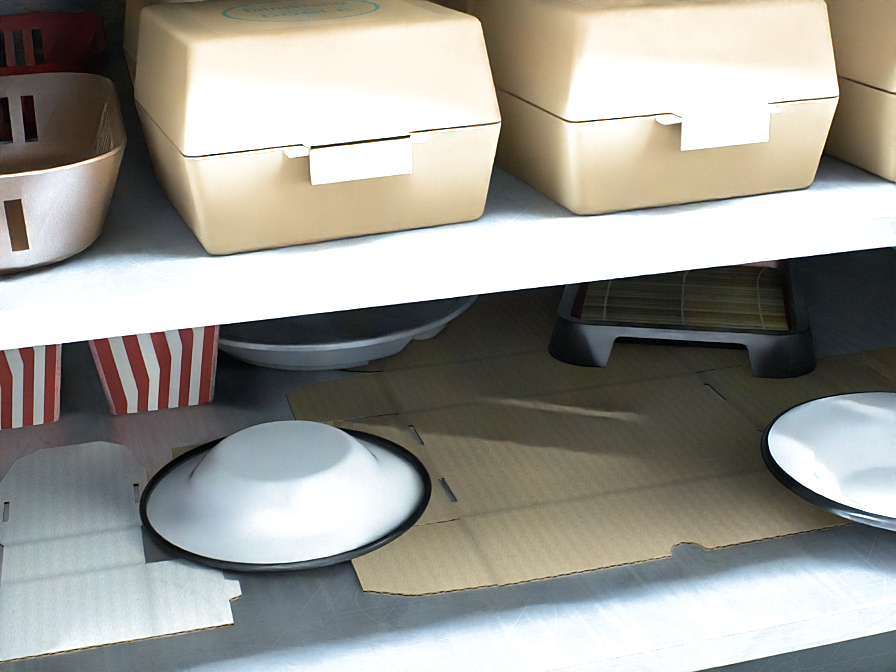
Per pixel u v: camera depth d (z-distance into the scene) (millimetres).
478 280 550
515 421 901
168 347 913
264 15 583
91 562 742
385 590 709
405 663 650
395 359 1008
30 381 899
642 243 564
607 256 562
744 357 995
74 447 879
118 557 746
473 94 568
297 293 531
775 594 699
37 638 673
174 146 552
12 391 898
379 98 553
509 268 552
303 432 818
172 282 528
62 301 511
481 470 836
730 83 592
